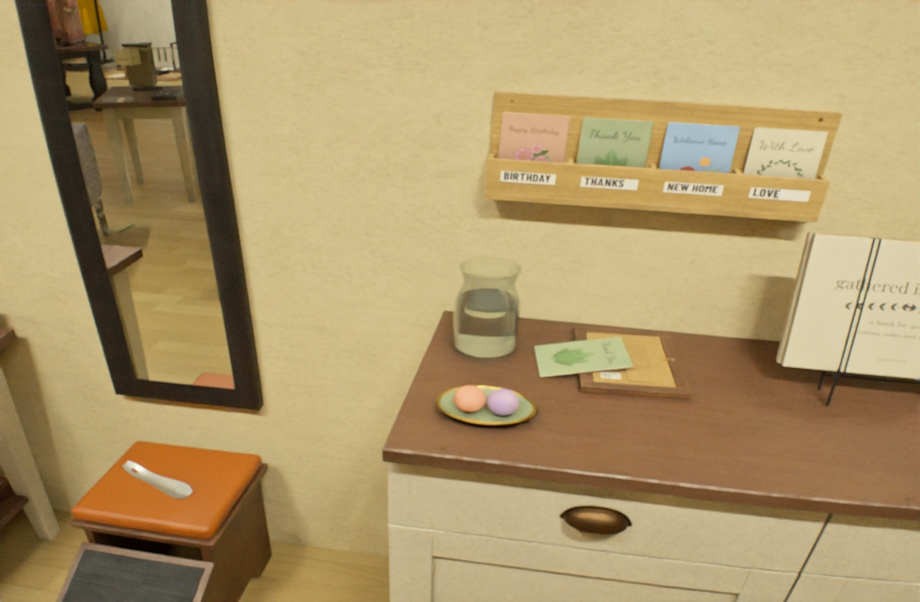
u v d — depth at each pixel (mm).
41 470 1891
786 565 1056
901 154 1137
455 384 1168
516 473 995
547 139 1188
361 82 1199
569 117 1169
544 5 1094
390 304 1438
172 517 1459
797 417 1119
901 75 1072
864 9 1030
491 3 1103
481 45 1140
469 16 1118
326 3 1138
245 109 1255
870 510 942
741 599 1112
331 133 1256
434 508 1095
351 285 1426
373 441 1655
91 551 1499
